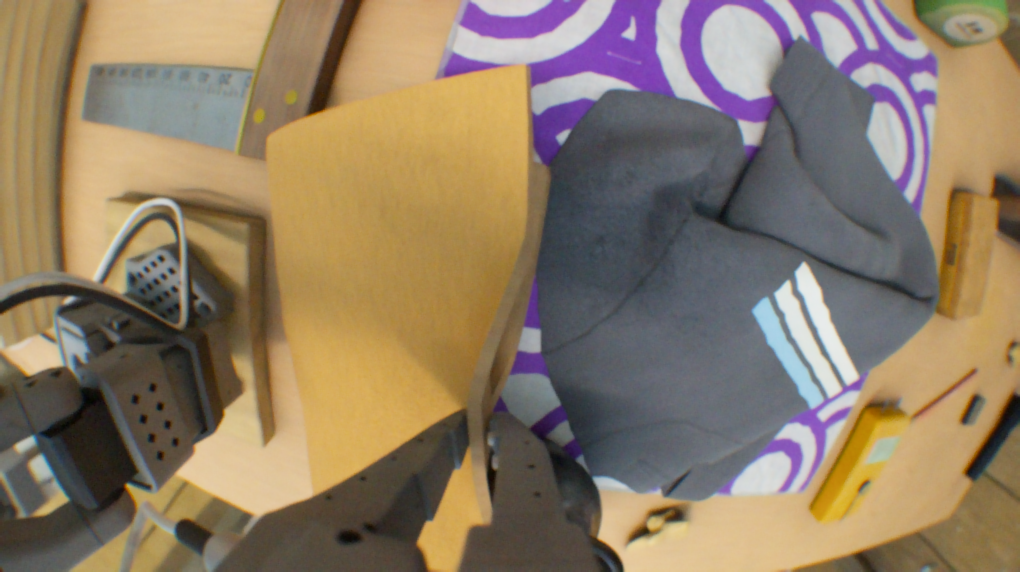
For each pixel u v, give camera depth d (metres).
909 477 0.281
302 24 0.141
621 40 0.167
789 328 0.183
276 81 0.148
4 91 0.077
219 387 0.136
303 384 0.158
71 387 0.061
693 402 0.201
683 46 0.169
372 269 0.127
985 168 0.193
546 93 0.173
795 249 0.166
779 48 0.169
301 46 0.144
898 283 0.180
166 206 0.162
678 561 0.264
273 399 0.206
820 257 0.174
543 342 0.201
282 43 0.143
